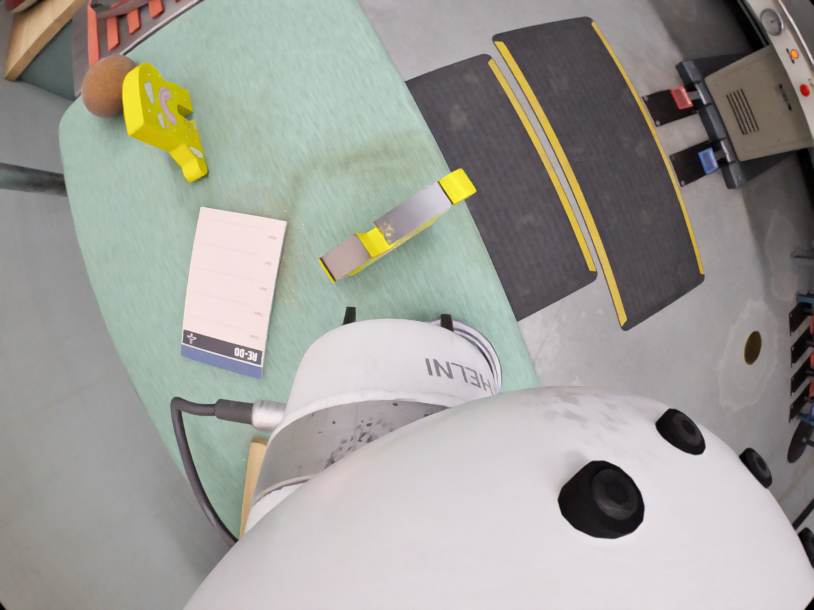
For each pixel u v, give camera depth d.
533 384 0.339
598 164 1.174
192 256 0.310
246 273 0.313
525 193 1.185
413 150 0.310
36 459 0.272
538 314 1.244
